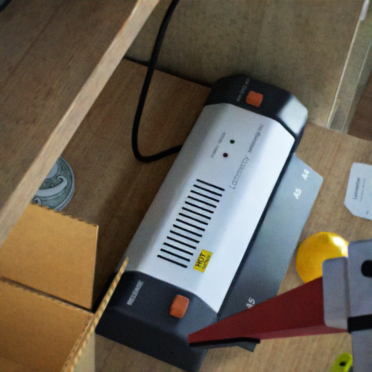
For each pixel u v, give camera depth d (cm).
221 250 91.7
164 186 97.2
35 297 77.8
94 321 64.6
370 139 226.6
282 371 91.5
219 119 101.6
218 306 89.5
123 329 88.4
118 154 106.9
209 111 103.5
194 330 86.5
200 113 104.6
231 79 105.8
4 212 43.9
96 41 51.1
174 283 88.5
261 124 101.6
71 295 76.6
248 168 97.8
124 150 107.3
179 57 116.6
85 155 106.4
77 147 107.1
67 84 49.0
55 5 52.7
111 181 104.4
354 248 31.6
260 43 109.6
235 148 99.3
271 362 92.0
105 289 89.1
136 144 103.6
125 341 90.2
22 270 76.7
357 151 109.9
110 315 87.3
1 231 44.4
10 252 75.6
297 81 111.9
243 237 94.2
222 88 105.3
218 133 100.3
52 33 51.3
